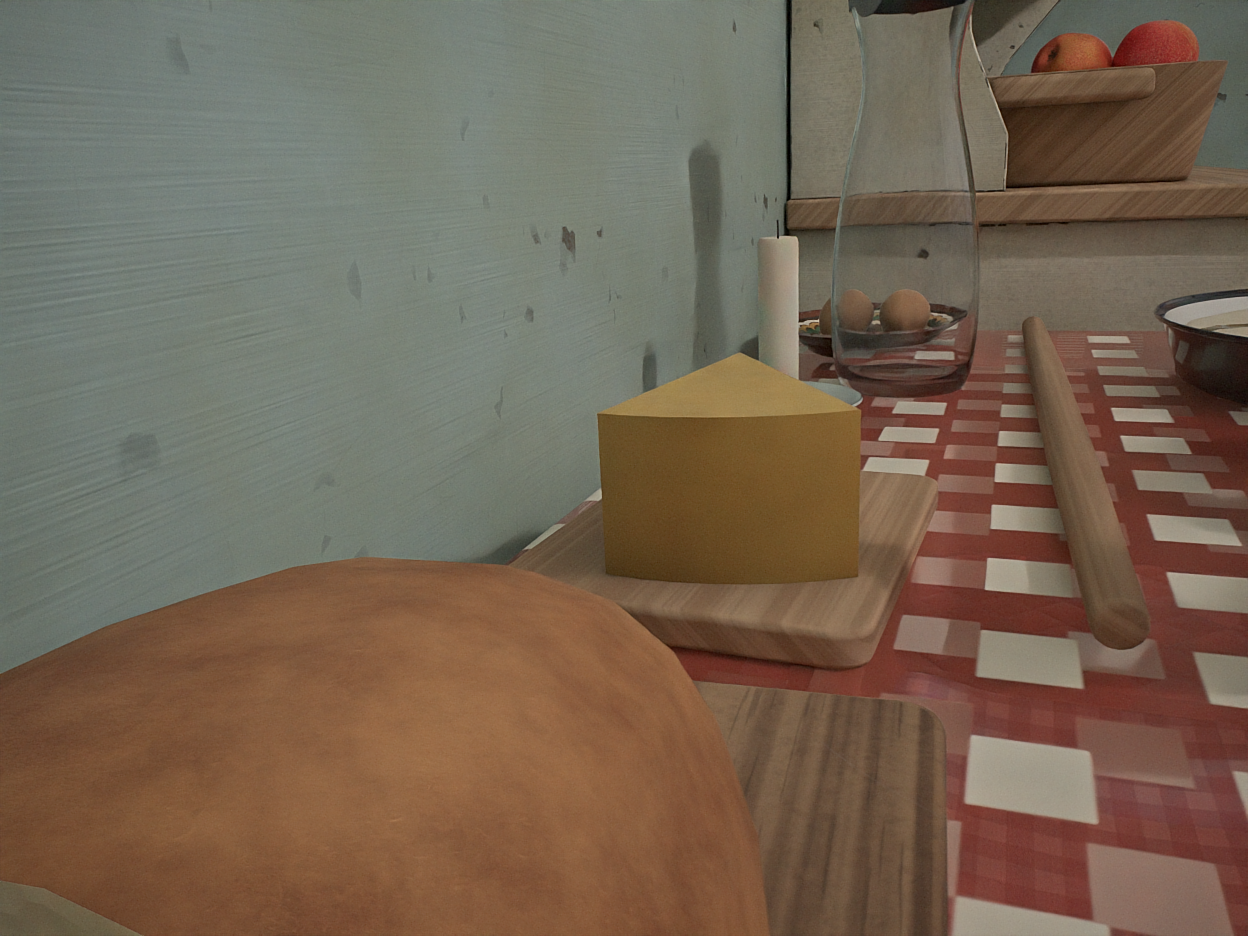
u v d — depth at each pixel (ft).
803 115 3.233
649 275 2.129
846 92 3.170
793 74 3.209
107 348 0.865
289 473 1.094
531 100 1.579
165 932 0.248
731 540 1.164
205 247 0.963
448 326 1.385
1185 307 2.471
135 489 0.901
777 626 1.072
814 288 3.370
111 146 0.858
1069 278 3.093
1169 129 3.137
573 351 1.783
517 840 0.323
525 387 1.614
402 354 1.284
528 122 1.574
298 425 1.104
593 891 0.328
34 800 0.288
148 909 0.253
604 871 0.339
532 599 0.480
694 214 2.399
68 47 0.814
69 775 0.299
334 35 1.124
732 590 1.162
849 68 3.148
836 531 1.162
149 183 0.897
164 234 0.916
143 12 0.881
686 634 1.116
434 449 1.368
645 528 1.187
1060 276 3.100
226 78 0.977
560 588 0.524
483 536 1.511
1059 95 3.085
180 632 0.398
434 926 0.280
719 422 1.128
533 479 1.660
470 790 0.326
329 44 1.117
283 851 0.280
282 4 1.044
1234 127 6.267
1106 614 1.050
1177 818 1.340
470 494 1.467
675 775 0.424
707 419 1.129
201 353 0.966
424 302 1.325
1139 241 3.001
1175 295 3.006
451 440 1.409
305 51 1.081
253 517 1.045
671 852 0.384
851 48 3.130
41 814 0.281
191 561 0.968
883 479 1.537
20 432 0.793
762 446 1.130
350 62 1.153
